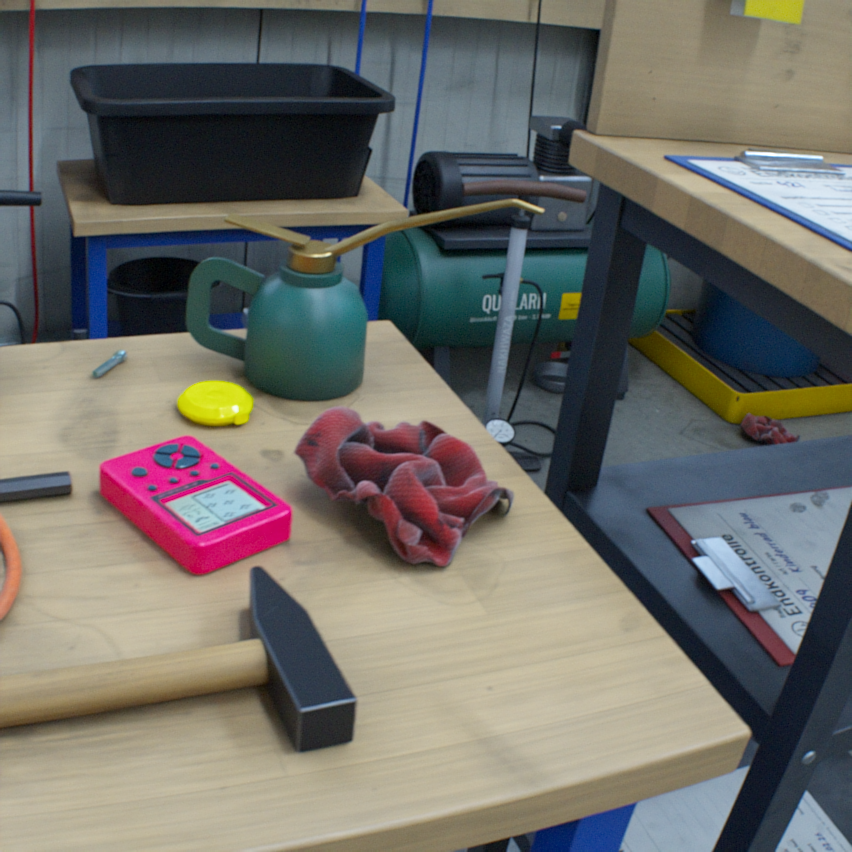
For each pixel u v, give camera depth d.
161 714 0.469
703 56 0.835
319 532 0.613
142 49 2.448
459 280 2.471
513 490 0.675
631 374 2.947
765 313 0.706
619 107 0.831
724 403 2.743
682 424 2.707
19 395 0.718
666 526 0.933
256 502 0.600
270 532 0.586
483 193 2.101
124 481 0.599
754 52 0.850
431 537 0.600
